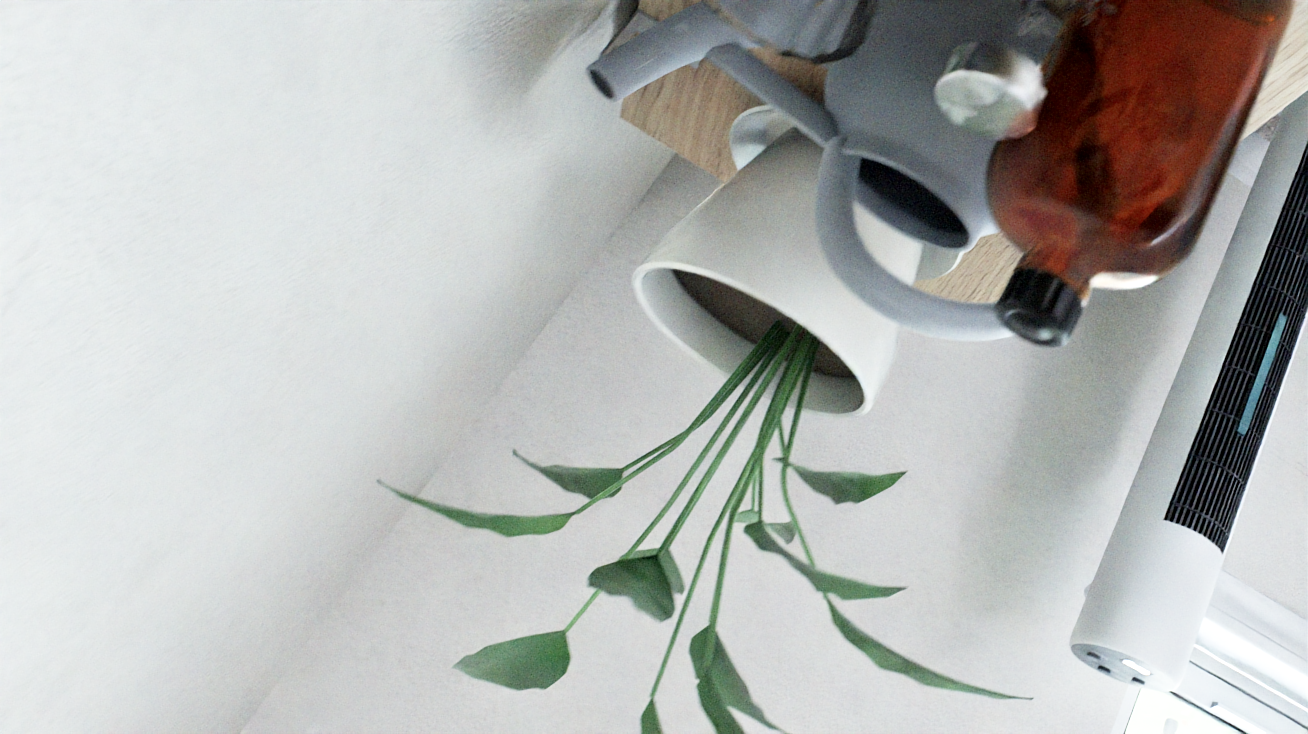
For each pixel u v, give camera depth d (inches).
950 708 51.54
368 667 42.50
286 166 18.05
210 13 13.85
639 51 20.31
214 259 17.66
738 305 29.96
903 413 54.96
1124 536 47.46
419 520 44.70
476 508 45.69
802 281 26.26
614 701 45.71
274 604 33.96
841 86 21.68
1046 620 54.88
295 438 26.54
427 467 43.30
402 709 42.55
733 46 21.43
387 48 18.90
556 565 46.32
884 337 28.10
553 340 48.97
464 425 45.23
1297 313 53.03
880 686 50.48
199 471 22.25
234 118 15.77
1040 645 54.35
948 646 52.38
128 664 25.07
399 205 23.80
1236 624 57.90
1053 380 59.17
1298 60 21.53
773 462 51.48
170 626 26.20
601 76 20.01
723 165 34.47
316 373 25.21
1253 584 60.66
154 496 20.94
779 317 29.49
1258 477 62.96
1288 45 21.32
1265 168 58.17
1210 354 51.31
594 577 22.56
